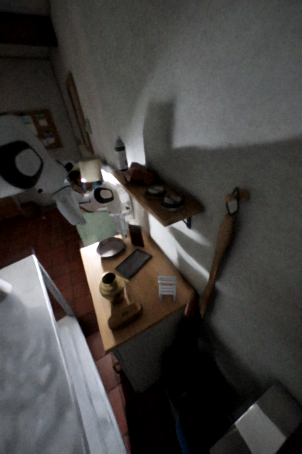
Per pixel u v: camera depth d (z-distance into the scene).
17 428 0.461
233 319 0.575
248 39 0.278
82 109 1.658
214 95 0.358
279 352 0.444
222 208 0.448
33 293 0.797
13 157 0.326
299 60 0.236
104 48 0.758
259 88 0.284
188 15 0.356
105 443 0.845
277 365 0.467
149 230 1.068
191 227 0.617
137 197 0.611
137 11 0.490
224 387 0.848
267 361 0.497
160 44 0.450
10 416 0.480
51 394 0.502
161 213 0.503
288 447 0.557
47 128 2.781
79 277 1.886
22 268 0.942
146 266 0.909
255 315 0.473
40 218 3.134
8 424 0.469
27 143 0.371
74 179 2.036
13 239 2.655
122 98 0.765
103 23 0.691
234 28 0.291
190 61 0.384
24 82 2.454
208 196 0.481
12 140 0.352
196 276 0.711
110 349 0.612
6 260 2.260
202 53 0.353
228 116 0.346
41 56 2.374
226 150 0.377
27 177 0.349
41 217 3.163
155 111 0.569
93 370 1.078
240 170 0.363
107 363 1.211
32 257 1.010
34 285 0.835
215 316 0.680
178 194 0.595
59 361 0.564
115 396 1.073
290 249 0.325
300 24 0.226
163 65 0.464
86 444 0.446
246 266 0.441
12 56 2.298
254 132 0.312
